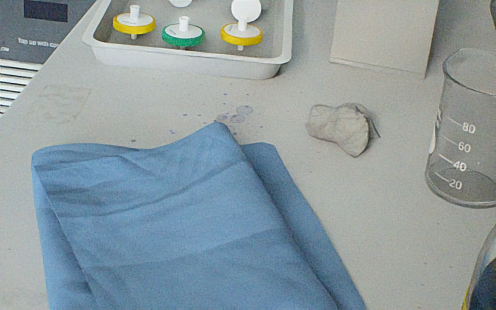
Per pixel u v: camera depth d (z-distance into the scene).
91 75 0.579
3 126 0.512
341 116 0.523
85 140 0.507
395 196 0.485
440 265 0.434
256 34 0.616
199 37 0.603
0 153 0.487
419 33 0.604
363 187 0.490
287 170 0.499
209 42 0.634
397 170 0.509
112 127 0.523
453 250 0.446
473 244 0.452
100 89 0.563
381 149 0.529
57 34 1.622
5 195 0.452
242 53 0.623
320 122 0.520
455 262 0.438
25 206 0.446
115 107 0.544
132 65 0.590
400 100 0.588
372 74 0.619
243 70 0.587
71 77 0.574
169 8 0.684
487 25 0.726
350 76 0.612
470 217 0.474
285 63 0.621
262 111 0.556
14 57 1.658
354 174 0.501
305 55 0.636
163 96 0.562
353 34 0.615
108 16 0.634
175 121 0.535
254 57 0.619
